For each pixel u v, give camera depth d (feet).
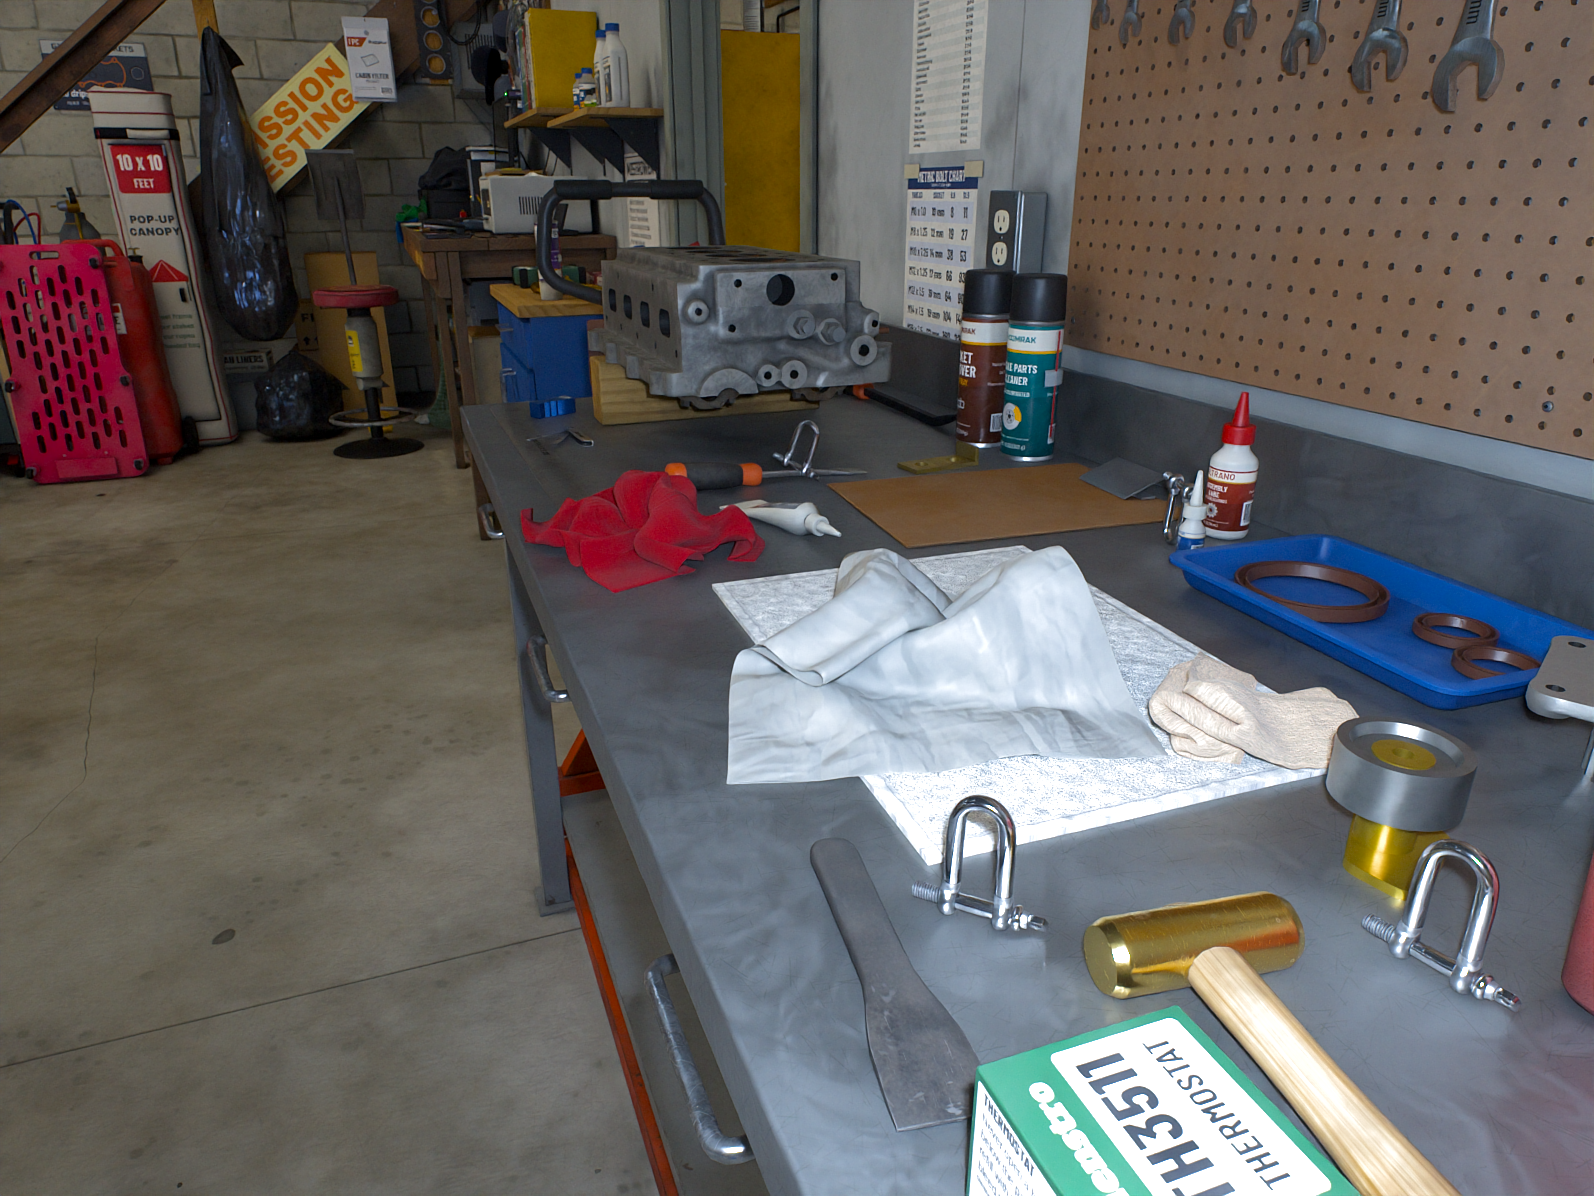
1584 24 2.279
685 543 2.996
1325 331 3.014
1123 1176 0.911
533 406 4.922
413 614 10.415
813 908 1.558
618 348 4.557
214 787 7.395
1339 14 2.835
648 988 1.816
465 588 11.095
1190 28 3.101
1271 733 1.899
